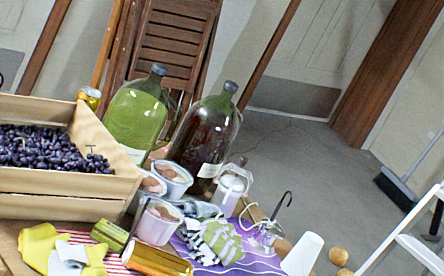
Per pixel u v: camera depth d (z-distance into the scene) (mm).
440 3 5886
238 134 5657
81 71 4981
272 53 5488
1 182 2511
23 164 2618
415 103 6090
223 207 3061
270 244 3011
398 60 6022
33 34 4744
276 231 3001
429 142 5990
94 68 5008
